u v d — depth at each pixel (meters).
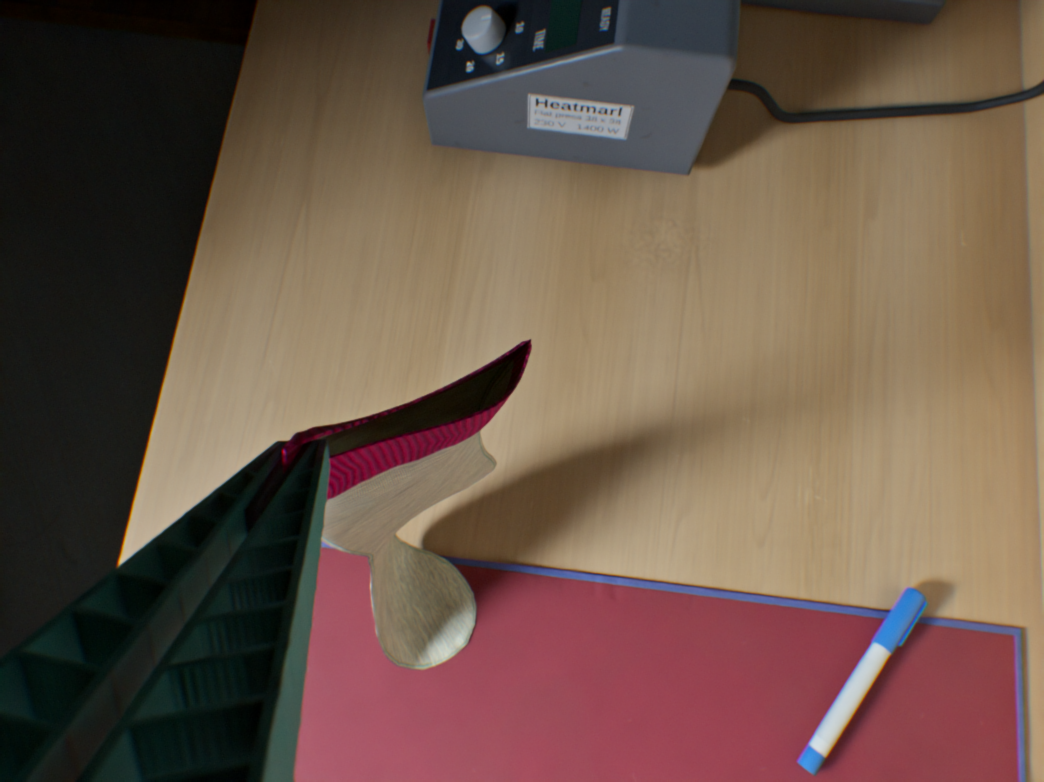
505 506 0.534
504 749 0.494
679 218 0.589
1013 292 0.578
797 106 0.614
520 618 0.514
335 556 0.522
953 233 0.590
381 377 0.555
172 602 0.110
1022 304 0.576
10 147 1.544
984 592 0.525
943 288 0.578
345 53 0.620
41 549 1.355
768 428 0.550
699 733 0.498
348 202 0.589
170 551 0.124
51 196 1.519
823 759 0.485
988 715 0.503
